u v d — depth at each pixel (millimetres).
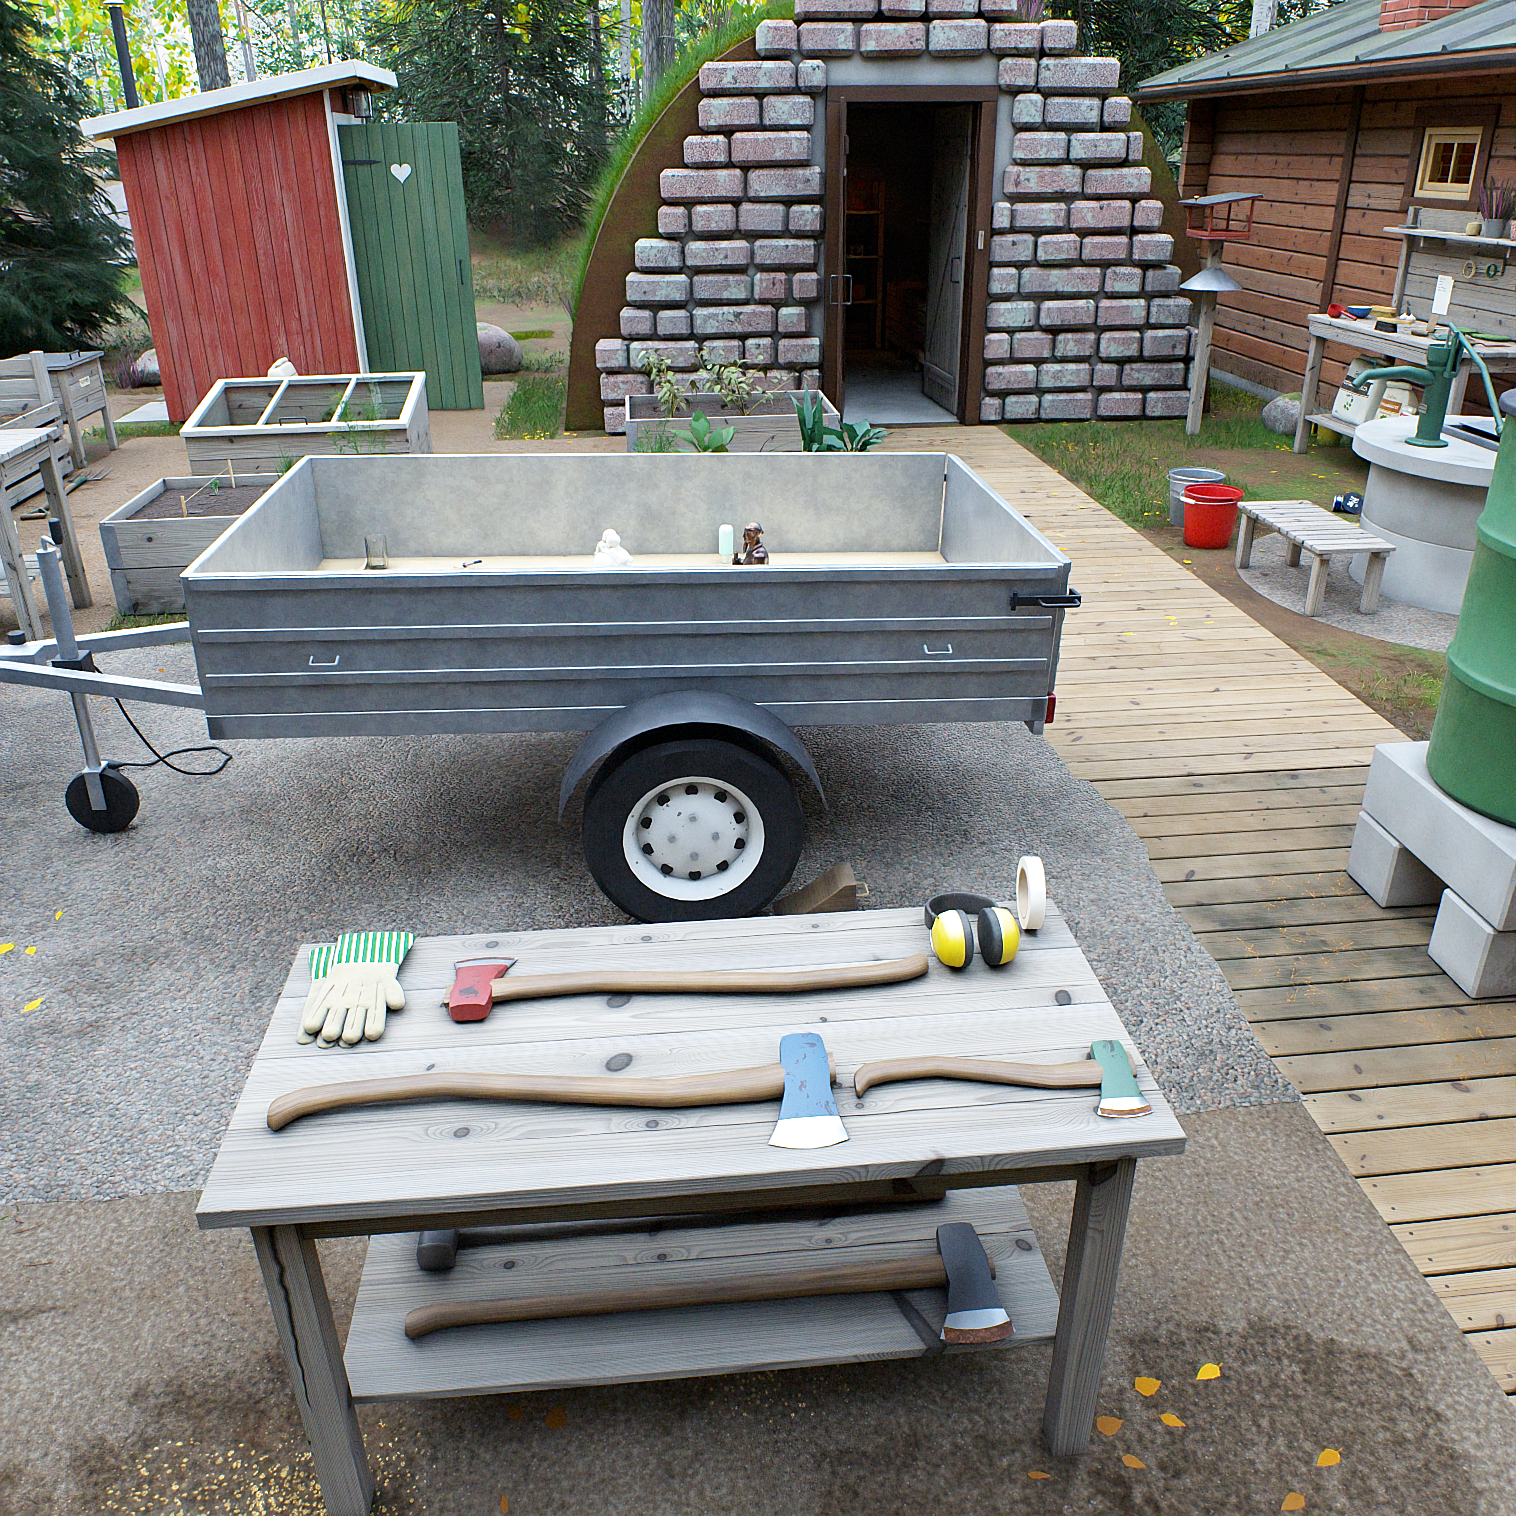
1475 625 2809
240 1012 2881
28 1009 2895
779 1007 1807
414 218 9006
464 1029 1769
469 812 3747
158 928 3199
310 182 8678
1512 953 2816
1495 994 2865
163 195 8621
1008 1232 2017
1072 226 8344
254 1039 2792
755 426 7084
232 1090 2639
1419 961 3009
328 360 9200
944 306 9206
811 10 7634
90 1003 2915
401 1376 1787
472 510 4052
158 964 3056
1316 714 4313
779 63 7753
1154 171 8456
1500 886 2757
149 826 3690
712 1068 1689
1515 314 6619
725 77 7742
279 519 3568
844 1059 1702
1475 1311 2096
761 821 3035
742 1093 1611
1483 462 4981
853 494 4148
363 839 3606
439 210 8984
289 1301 1592
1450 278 7139
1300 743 4107
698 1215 2059
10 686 4692
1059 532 6371
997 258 8378
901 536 4225
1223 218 10279
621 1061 1704
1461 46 6515
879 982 1837
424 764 4044
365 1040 1747
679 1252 1989
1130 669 4700
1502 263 6665
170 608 5401
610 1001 1824
